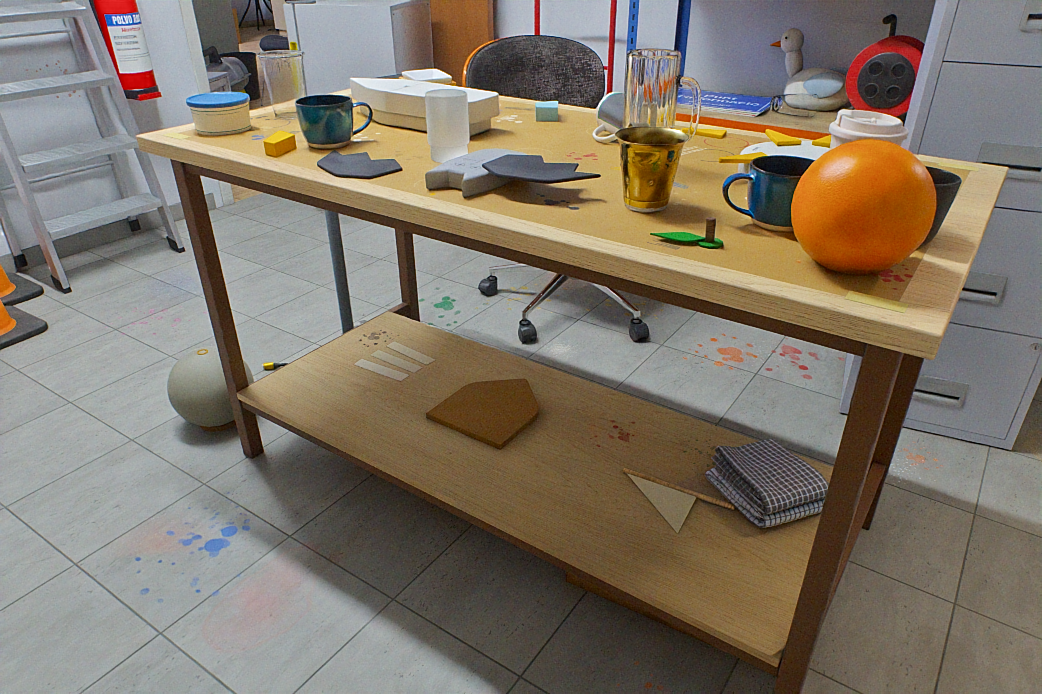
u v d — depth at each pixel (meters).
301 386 1.704
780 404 1.988
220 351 1.645
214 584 1.447
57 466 1.762
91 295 2.575
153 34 2.917
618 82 3.158
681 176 1.165
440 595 1.423
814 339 0.838
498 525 1.322
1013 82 1.462
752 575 1.208
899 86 2.295
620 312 2.459
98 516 1.613
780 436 1.863
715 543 1.271
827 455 1.797
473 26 3.276
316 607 1.398
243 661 1.296
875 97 2.346
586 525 1.309
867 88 2.348
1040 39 1.413
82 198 2.872
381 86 1.449
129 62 2.719
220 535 1.563
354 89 1.518
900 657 1.302
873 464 1.486
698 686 1.252
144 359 2.196
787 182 0.905
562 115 1.537
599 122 1.375
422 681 1.261
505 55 2.273
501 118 1.513
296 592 1.429
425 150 1.300
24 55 2.574
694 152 1.287
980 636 1.340
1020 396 1.738
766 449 1.400
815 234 0.802
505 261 2.832
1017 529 1.577
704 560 1.237
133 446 1.830
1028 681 1.260
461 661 1.295
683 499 1.361
